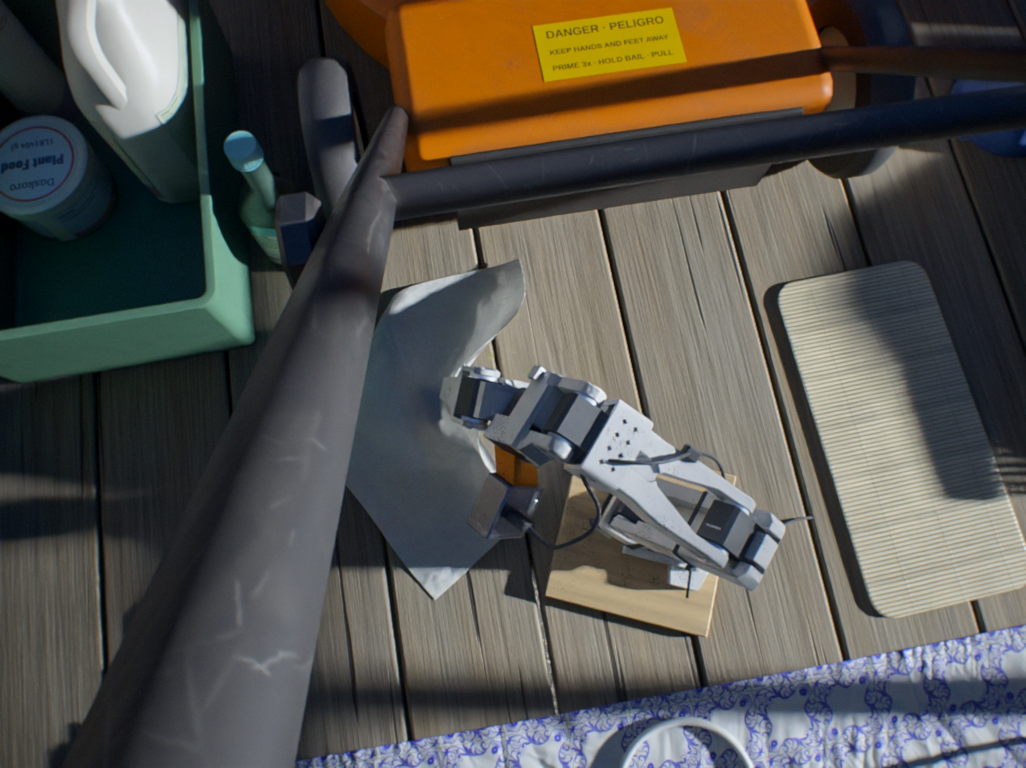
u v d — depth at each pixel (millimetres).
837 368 806
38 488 775
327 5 835
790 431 793
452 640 739
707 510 576
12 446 786
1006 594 750
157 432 791
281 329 156
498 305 811
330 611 745
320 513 106
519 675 730
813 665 733
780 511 771
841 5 732
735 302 828
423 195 300
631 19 697
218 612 81
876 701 723
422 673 731
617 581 743
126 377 806
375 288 194
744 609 746
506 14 698
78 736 70
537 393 518
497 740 714
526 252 843
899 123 308
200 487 107
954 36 919
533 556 761
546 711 722
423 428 769
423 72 682
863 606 747
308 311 158
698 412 797
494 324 797
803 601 748
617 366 810
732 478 769
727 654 735
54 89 827
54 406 797
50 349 717
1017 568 752
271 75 901
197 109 718
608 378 806
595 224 852
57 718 719
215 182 743
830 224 853
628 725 718
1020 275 838
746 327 821
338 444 123
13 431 790
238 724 70
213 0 929
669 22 696
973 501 770
